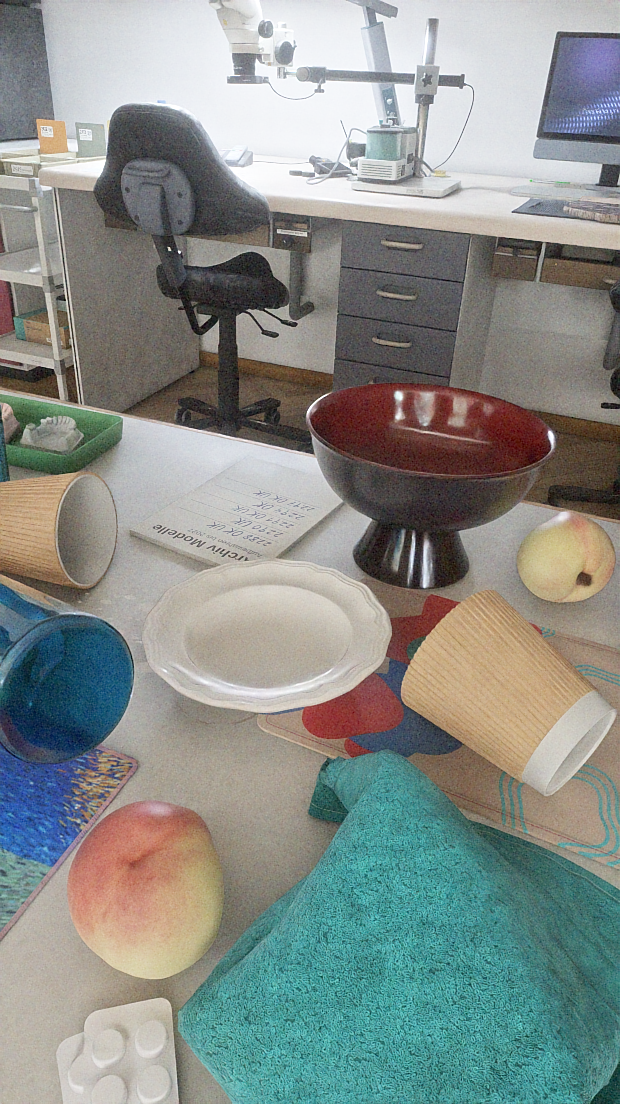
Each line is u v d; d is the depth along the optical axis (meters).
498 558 0.753
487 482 0.592
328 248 3.116
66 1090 0.350
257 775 0.511
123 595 0.677
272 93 3.044
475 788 0.505
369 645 0.568
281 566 0.659
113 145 2.088
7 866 0.445
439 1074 0.311
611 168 2.607
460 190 2.454
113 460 0.904
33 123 3.299
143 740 0.533
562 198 2.346
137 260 3.047
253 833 0.472
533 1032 0.315
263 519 0.788
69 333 3.050
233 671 0.584
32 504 0.633
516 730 0.471
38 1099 0.347
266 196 2.247
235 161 2.746
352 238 2.234
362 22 2.804
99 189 2.246
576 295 2.839
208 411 2.954
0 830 0.465
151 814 0.390
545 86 2.681
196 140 1.997
